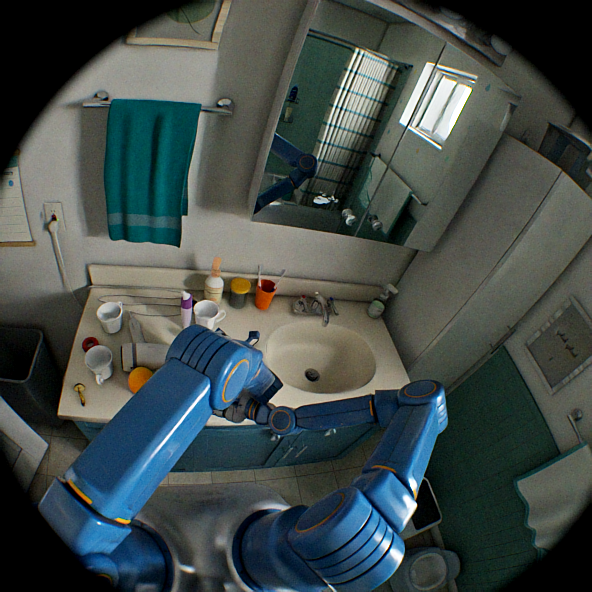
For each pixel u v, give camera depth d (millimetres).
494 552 1057
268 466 1437
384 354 1222
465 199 984
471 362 1370
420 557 1247
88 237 865
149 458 273
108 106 531
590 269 857
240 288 1088
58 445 1199
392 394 613
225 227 990
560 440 919
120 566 236
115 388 783
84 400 712
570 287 947
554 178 641
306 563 290
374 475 369
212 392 359
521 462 1072
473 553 1173
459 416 1474
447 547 1351
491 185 867
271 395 684
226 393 380
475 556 1154
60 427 1266
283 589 315
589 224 777
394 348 1264
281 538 331
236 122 732
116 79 537
